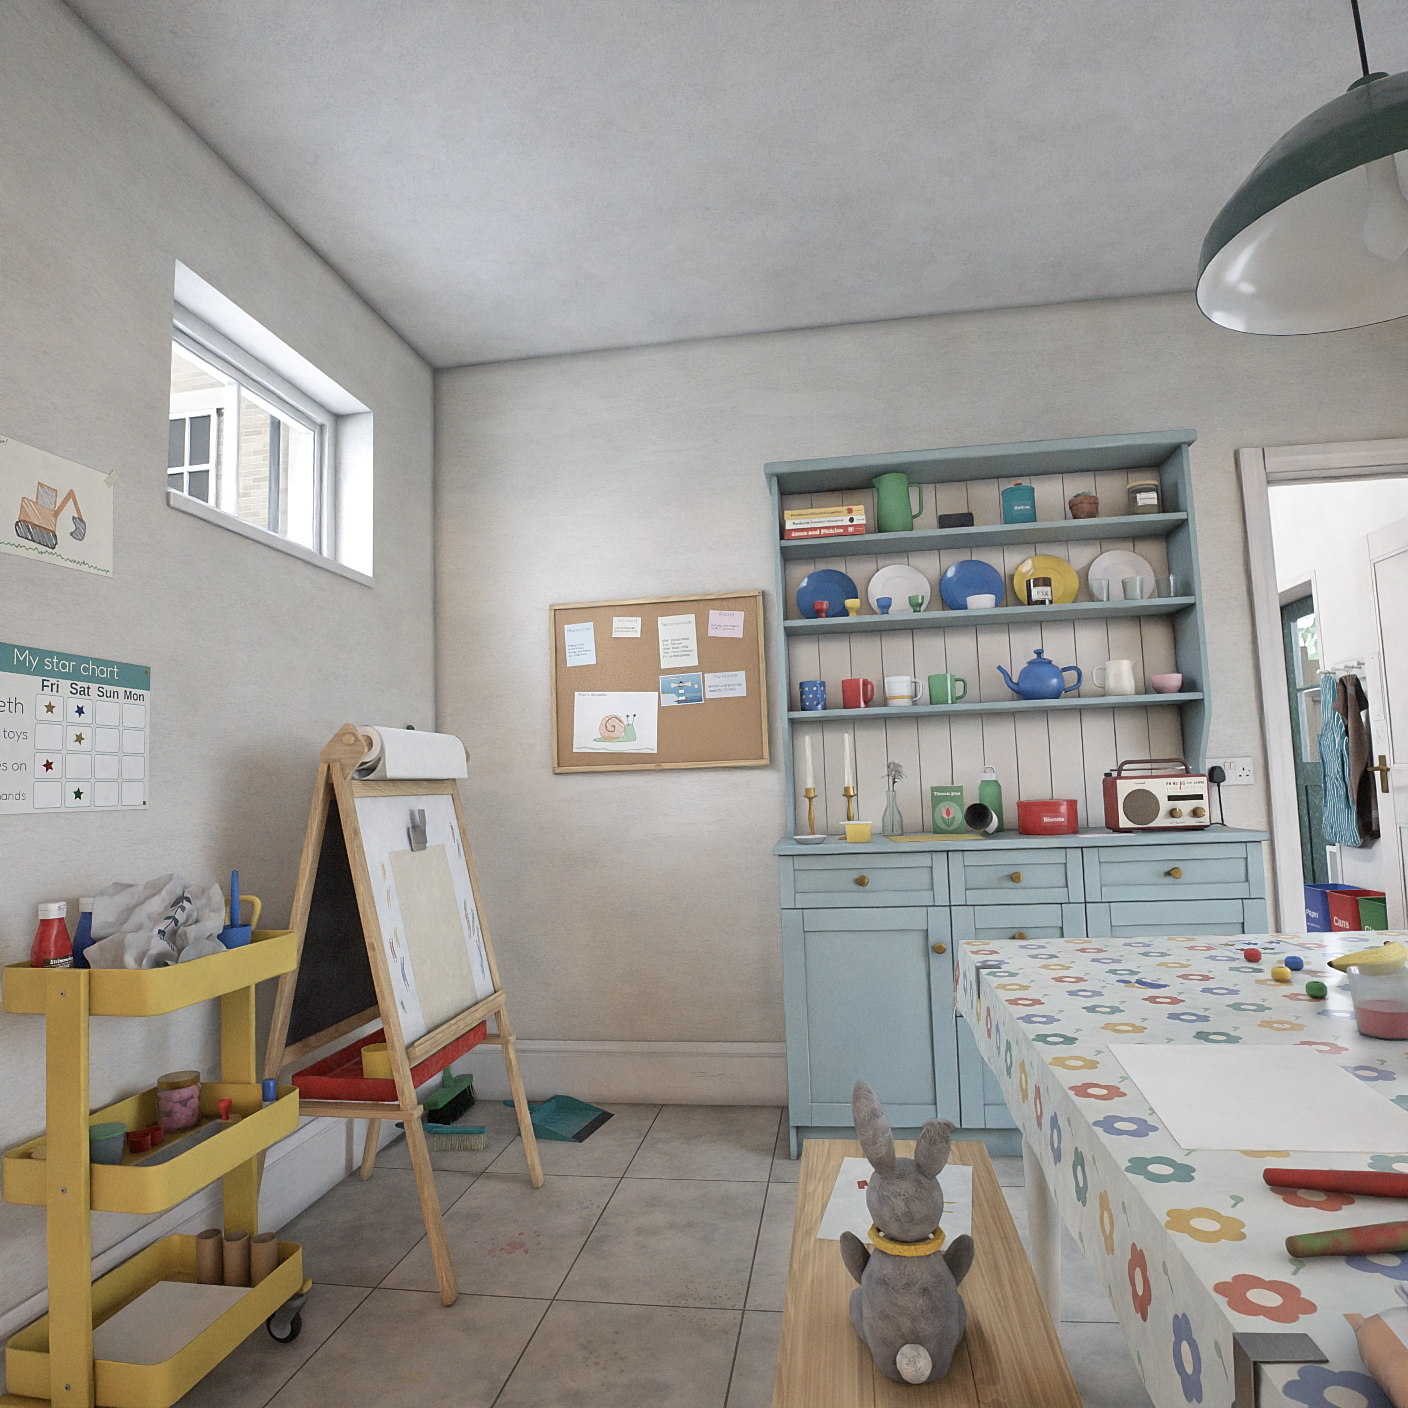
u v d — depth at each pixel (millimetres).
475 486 3315
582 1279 1926
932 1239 917
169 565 1970
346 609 2697
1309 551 4686
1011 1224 1204
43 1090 1580
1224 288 1127
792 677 3046
